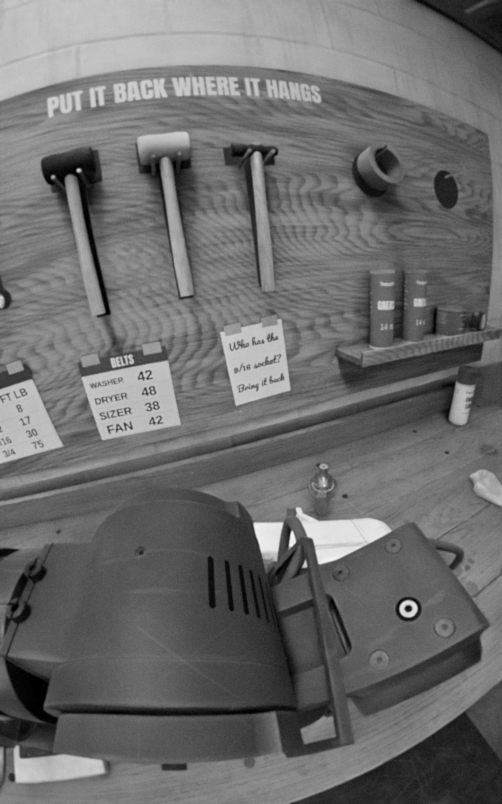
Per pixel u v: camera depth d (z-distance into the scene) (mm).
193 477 743
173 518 71
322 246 602
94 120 366
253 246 565
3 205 384
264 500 688
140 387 624
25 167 366
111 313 543
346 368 759
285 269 605
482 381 951
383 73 439
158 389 638
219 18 314
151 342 593
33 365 533
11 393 537
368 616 75
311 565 88
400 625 68
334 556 158
